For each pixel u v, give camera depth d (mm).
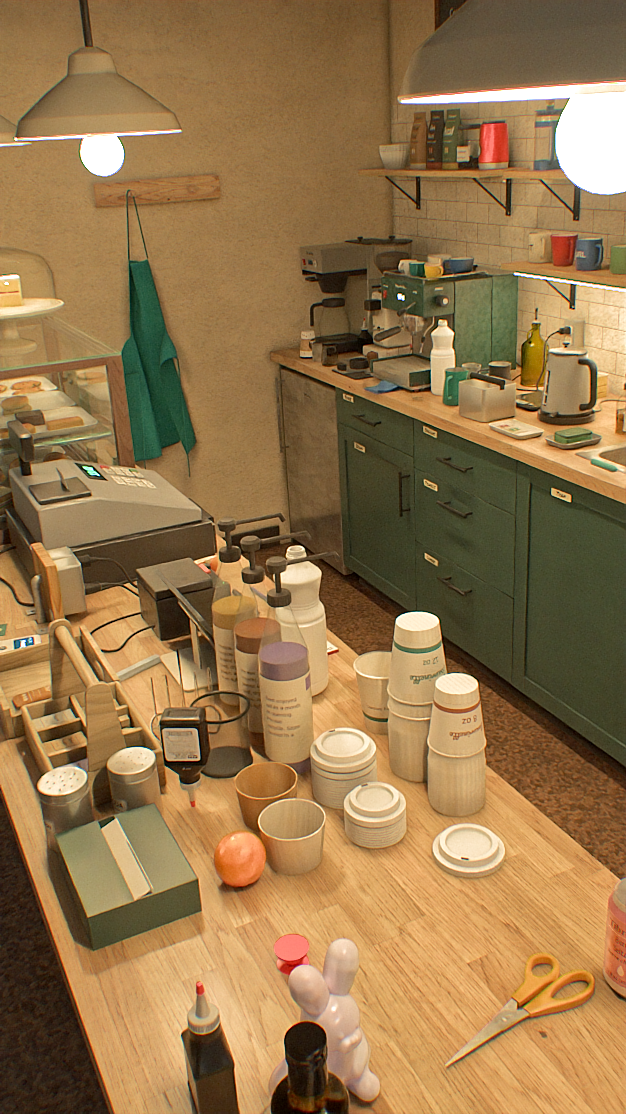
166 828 1329
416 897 1258
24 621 2052
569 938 1183
